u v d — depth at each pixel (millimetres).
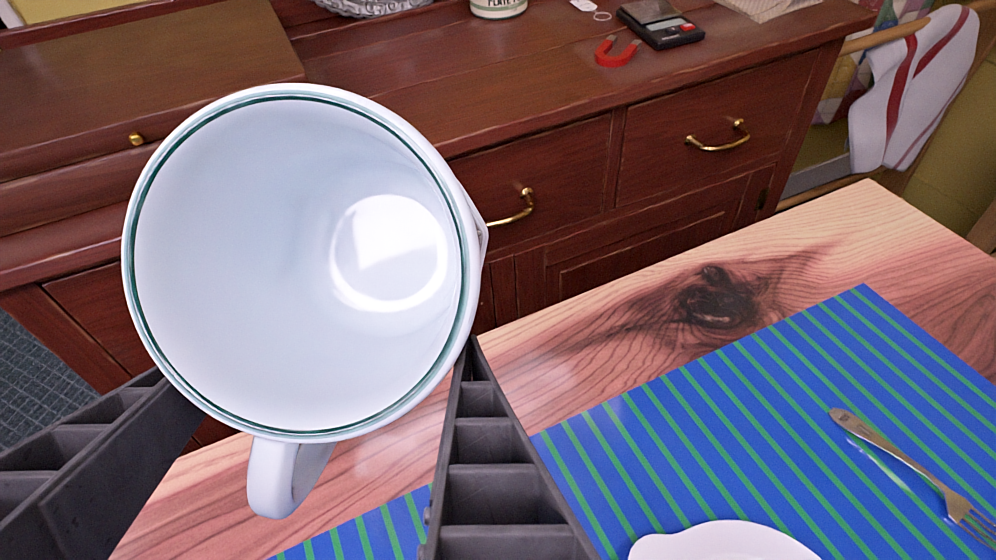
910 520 490
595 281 1036
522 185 797
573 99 710
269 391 154
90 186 600
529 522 112
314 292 226
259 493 148
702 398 580
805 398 573
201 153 140
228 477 557
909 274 674
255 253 190
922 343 608
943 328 620
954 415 551
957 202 1686
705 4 868
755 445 543
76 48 699
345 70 800
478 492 109
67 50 696
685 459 538
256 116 137
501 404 129
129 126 578
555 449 553
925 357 596
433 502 99
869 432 535
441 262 229
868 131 1259
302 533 516
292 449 149
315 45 859
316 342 198
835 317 638
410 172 220
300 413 147
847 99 1489
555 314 667
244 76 622
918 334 616
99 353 705
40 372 1604
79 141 568
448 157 717
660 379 598
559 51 797
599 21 853
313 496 538
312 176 203
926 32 1116
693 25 787
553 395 595
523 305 993
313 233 227
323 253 230
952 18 1127
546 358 626
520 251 898
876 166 1304
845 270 684
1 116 595
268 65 636
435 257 229
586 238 937
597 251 984
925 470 502
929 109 1247
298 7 893
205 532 522
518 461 121
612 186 878
